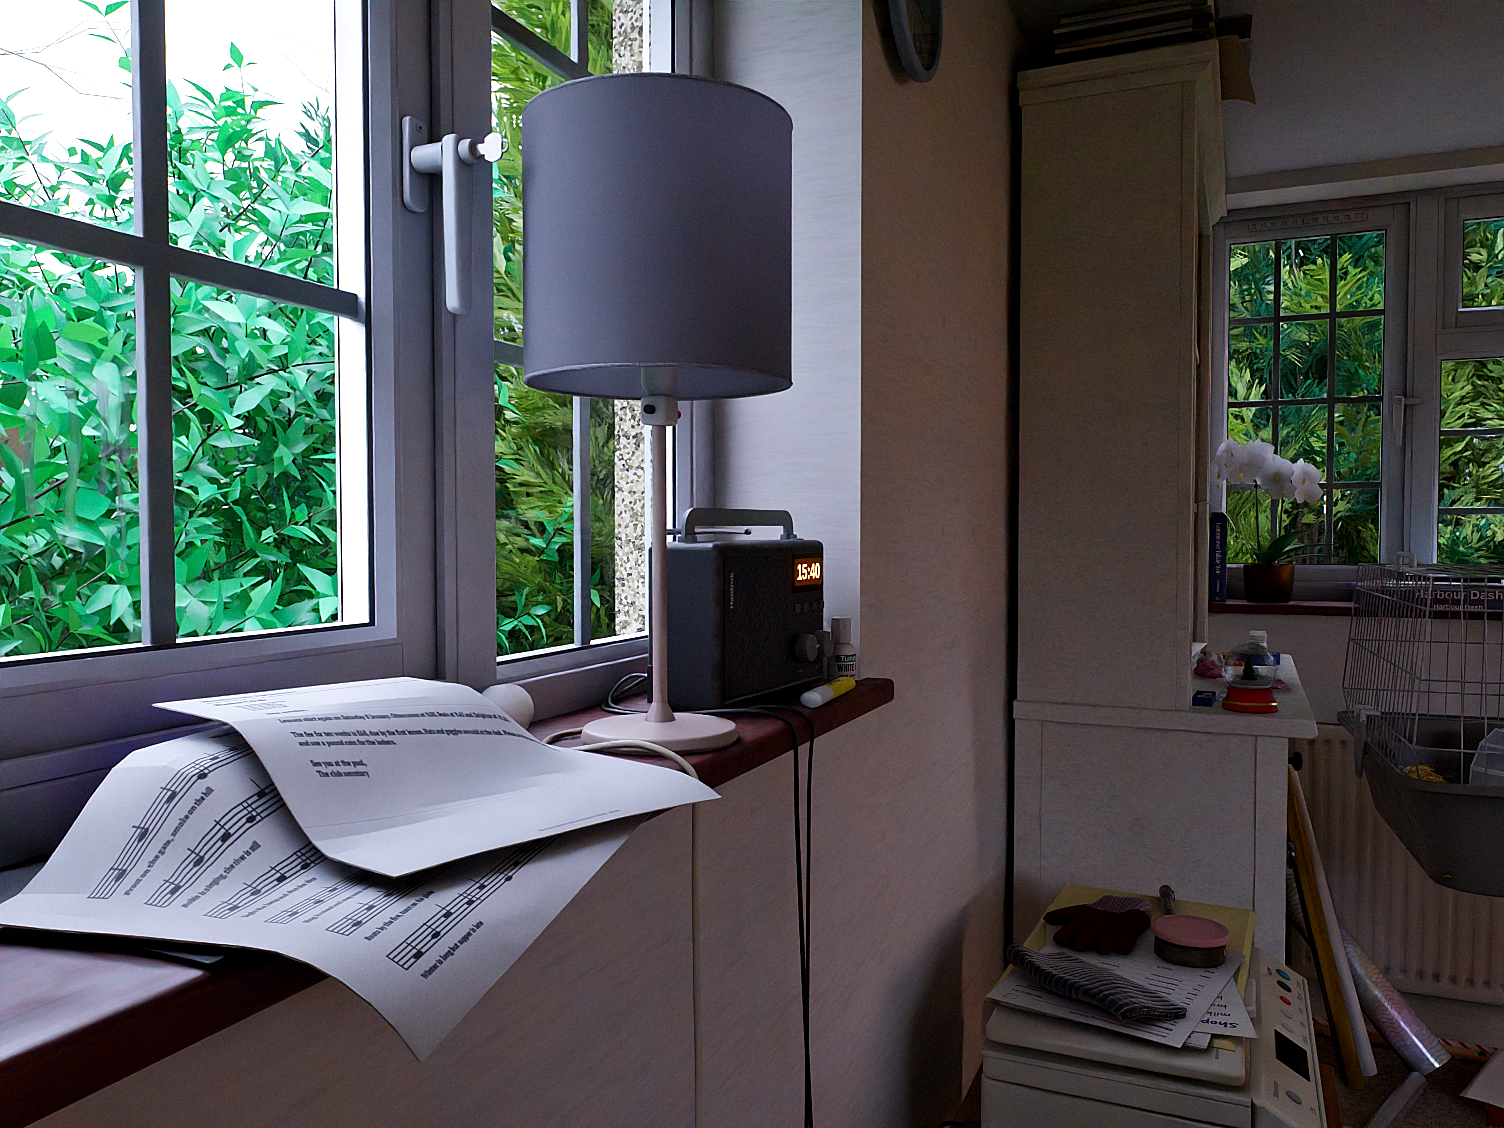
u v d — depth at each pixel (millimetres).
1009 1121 1172
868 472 1196
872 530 1212
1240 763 1753
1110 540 1817
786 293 802
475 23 846
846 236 1169
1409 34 1967
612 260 736
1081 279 1823
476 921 470
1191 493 1782
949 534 1529
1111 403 1810
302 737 550
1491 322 2696
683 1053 814
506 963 462
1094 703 1835
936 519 1463
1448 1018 2624
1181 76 1748
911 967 1380
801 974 946
